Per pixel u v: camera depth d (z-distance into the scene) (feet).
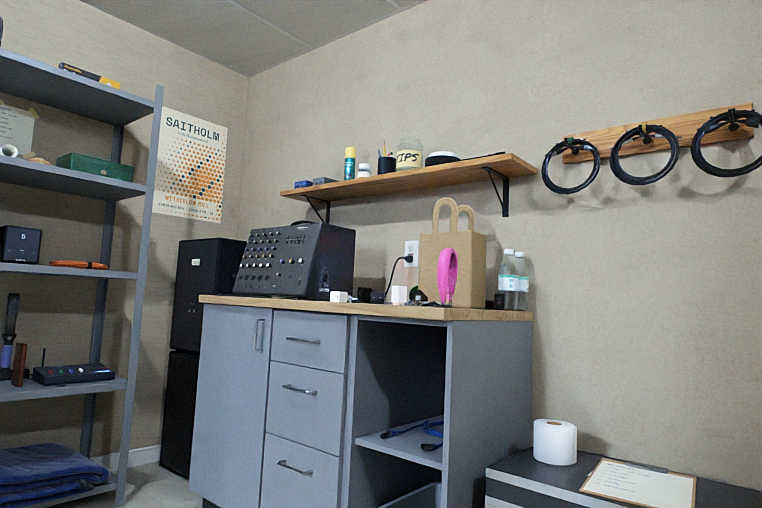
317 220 8.200
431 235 5.623
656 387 4.779
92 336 7.573
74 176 6.224
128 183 6.737
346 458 4.848
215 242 7.719
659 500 3.635
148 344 8.294
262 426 5.627
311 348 5.245
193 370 7.725
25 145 7.011
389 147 7.345
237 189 9.732
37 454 6.530
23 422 6.911
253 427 5.730
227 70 9.625
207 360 6.500
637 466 4.369
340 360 4.954
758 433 4.249
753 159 4.480
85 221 7.592
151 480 7.485
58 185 6.773
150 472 7.812
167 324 8.558
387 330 5.322
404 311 4.404
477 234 5.445
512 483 4.063
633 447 4.850
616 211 5.190
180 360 8.009
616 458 4.702
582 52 5.611
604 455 4.772
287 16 7.776
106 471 6.355
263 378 5.709
